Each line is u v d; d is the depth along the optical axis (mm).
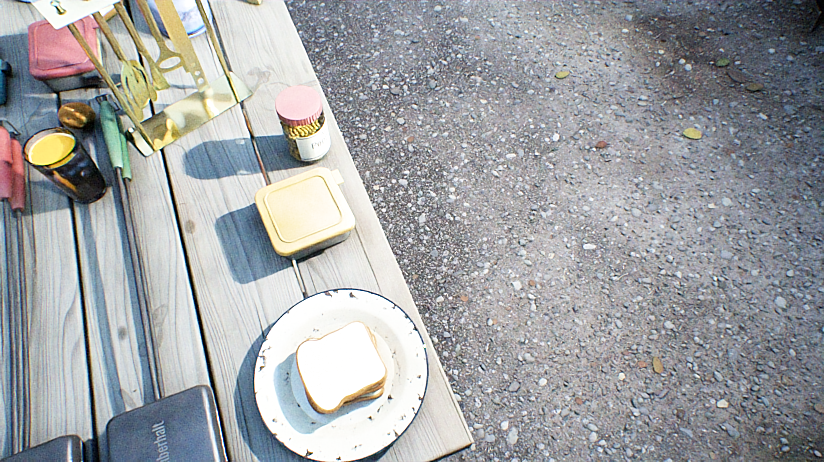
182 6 1109
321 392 748
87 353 839
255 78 1110
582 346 1577
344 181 978
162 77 995
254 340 832
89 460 754
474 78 2125
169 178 1019
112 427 731
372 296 842
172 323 849
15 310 867
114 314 859
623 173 1880
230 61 1135
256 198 898
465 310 1642
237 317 851
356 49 2222
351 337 786
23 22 1198
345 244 912
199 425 729
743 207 1801
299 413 770
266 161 1004
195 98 1081
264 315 852
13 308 823
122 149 994
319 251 907
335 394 746
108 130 972
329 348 779
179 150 1021
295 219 876
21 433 775
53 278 893
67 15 788
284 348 811
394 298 860
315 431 753
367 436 743
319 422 767
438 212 1816
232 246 915
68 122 998
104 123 981
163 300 869
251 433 765
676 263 1705
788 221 1768
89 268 901
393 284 873
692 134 1951
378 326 830
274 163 1001
